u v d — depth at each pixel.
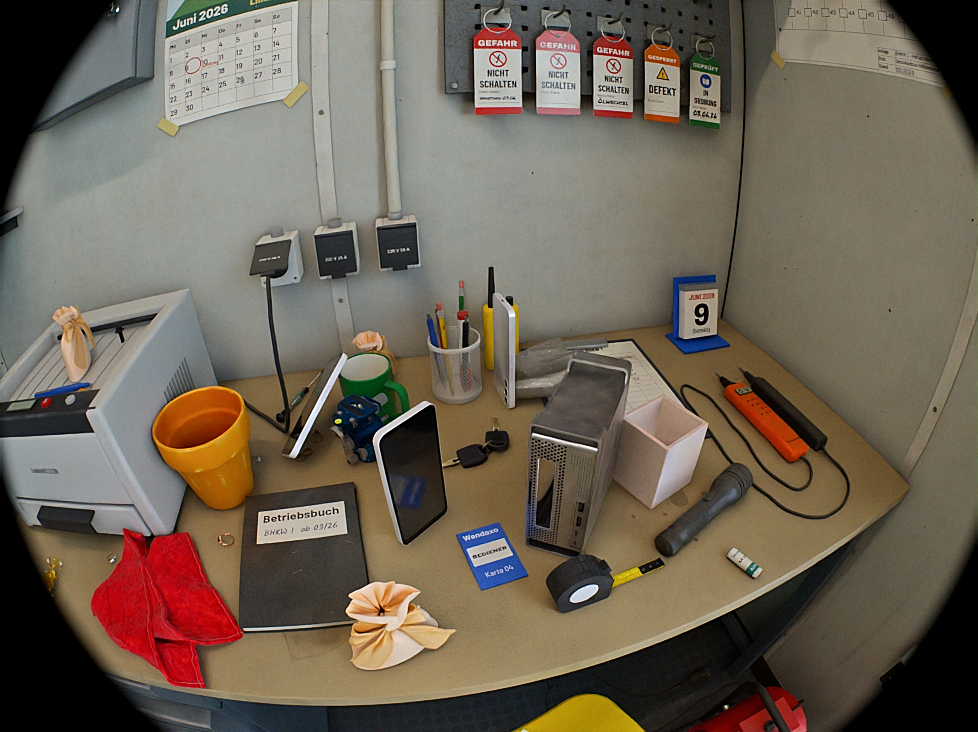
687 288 0.875
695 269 0.953
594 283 0.911
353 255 0.711
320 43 0.587
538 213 0.819
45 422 0.335
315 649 0.370
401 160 0.720
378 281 0.807
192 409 0.552
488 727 0.828
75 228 0.578
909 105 0.402
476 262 0.835
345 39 0.597
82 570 0.368
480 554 0.495
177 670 0.294
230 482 0.509
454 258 0.822
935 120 0.362
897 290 0.527
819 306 0.718
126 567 0.386
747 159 0.839
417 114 0.689
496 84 0.661
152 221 0.637
